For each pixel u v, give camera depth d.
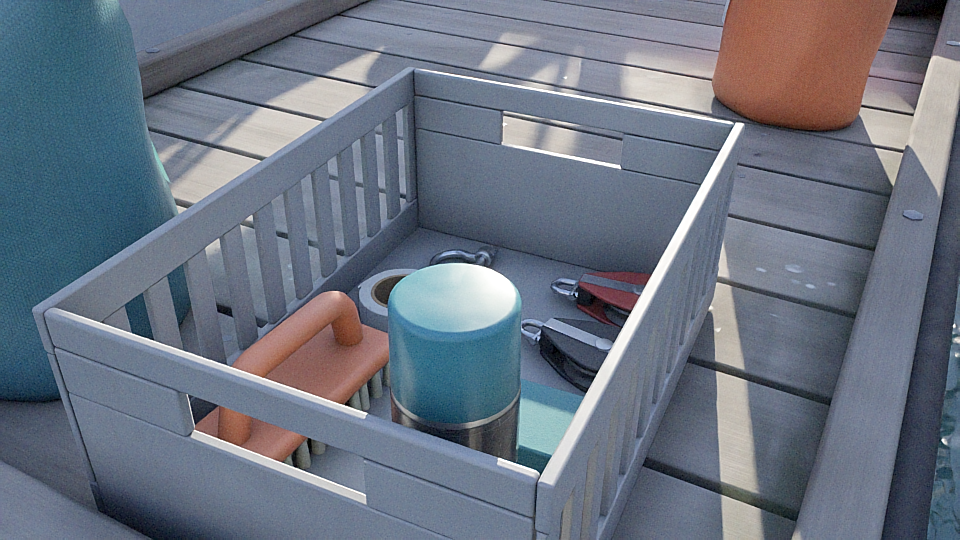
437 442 0.384
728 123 0.683
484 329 0.387
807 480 0.595
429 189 0.838
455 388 0.397
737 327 0.743
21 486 0.521
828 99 1.058
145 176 0.636
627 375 0.460
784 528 0.560
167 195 0.689
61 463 0.606
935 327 0.832
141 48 1.792
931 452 0.701
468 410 0.405
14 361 0.631
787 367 0.698
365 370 0.618
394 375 0.415
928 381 0.765
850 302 0.775
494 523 0.390
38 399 0.651
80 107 0.575
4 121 0.544
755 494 0.586
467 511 0.394
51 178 0.578
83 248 0.613
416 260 0.815
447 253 0.813
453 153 0.805
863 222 0.896
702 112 1.143
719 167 0.616
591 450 0.418
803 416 0.649
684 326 0.646
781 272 0.816
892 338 0.648
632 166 0.734
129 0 1.715
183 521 0.511
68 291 0.482
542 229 0.804
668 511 0.572
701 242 0.614
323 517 0.446
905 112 1.145
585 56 1.323
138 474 0.507
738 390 0.674
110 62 0.587
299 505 0.450
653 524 0.563
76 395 0.494
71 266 0.616
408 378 0.404
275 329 0.572
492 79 1.237
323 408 0.404
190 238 0.562
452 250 0.815
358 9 1.521
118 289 0.514
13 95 0.540
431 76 0.775
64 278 0.618
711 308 0.765
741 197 0.941
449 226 0.850
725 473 0.601
